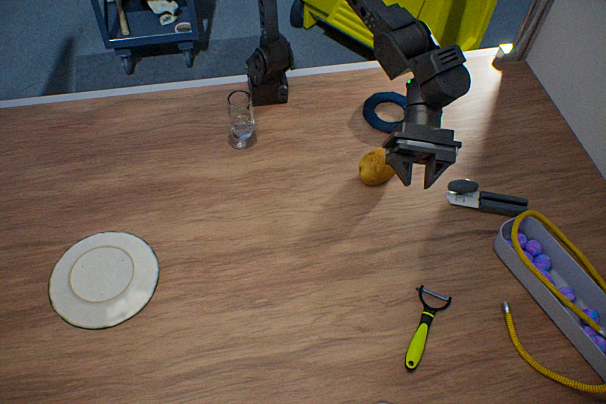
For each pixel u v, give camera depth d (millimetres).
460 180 1224
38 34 2744
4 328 1052
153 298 1098
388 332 1068
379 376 1017
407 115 821
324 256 1166
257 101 1416
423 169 1317
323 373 1017
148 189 1259
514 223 1128
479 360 1040
